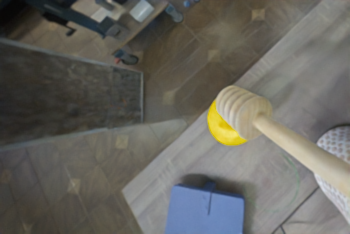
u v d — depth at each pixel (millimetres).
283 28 995
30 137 501
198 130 179
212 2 1117
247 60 987
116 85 840
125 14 936
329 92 166
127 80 954
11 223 998
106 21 844
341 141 128
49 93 565
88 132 669
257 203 155
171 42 1099
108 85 796
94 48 1192
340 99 163
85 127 661
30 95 517
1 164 1101
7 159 1103
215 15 1094
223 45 1033
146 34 1145
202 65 1026
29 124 504
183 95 1003
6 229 995
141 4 882
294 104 169
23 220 990
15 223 994
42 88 549
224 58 1013
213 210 145
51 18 700
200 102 976
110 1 977
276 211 151
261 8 1048
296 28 187
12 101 477
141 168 945
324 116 162
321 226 144
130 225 889
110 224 905
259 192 157
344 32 177
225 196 146
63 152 1047
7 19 1412
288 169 157
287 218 150
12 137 465
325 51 176
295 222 147
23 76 508
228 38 1039
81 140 1046
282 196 153
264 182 158
